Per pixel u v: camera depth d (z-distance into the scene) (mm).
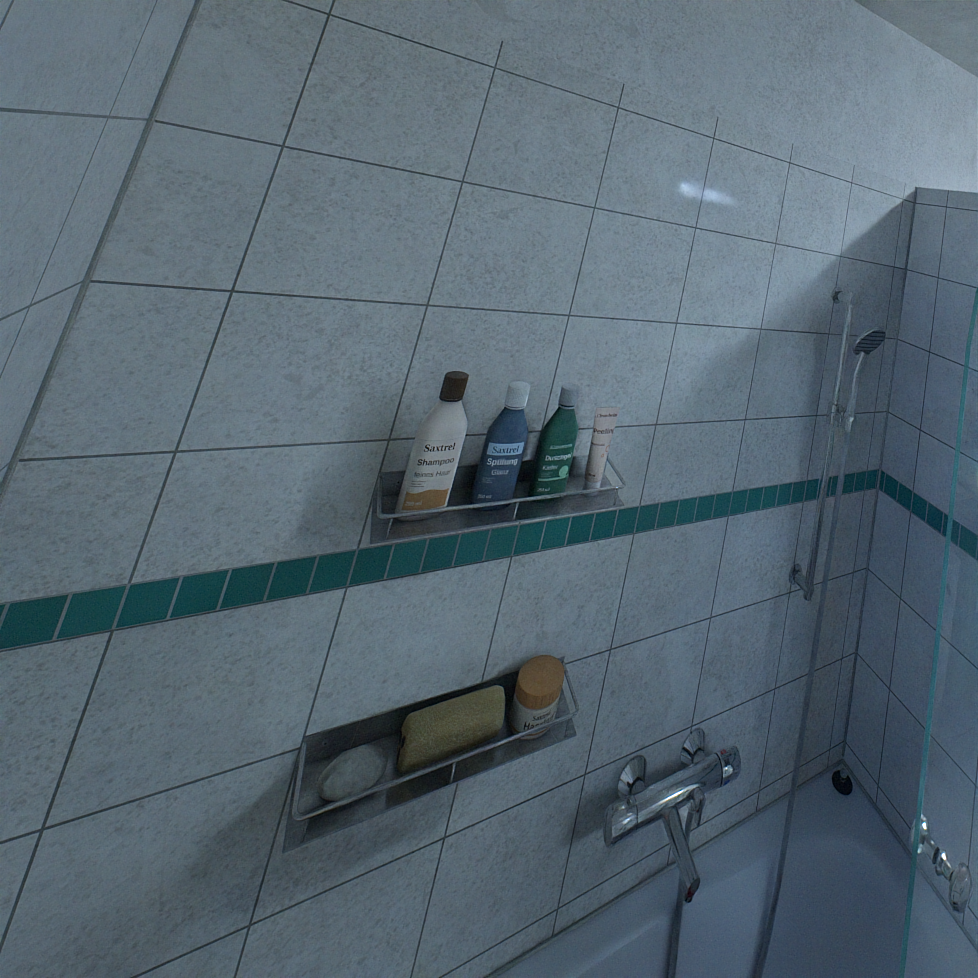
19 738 622
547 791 968
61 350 648
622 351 1082
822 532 1398
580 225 1039
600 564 1040
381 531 760
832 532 1269
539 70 1002
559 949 951
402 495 795
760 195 1311
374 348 836
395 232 857
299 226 787
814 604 1373
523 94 983
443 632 879
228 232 741
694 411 1178
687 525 1158
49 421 643
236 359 742
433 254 888
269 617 753
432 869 859
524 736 866
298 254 785
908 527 1430
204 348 723
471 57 933
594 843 1016
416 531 776
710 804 1170
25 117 468
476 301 924
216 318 731
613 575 1055
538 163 995
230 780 725
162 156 706
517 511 872
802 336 1379
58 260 591
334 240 811
